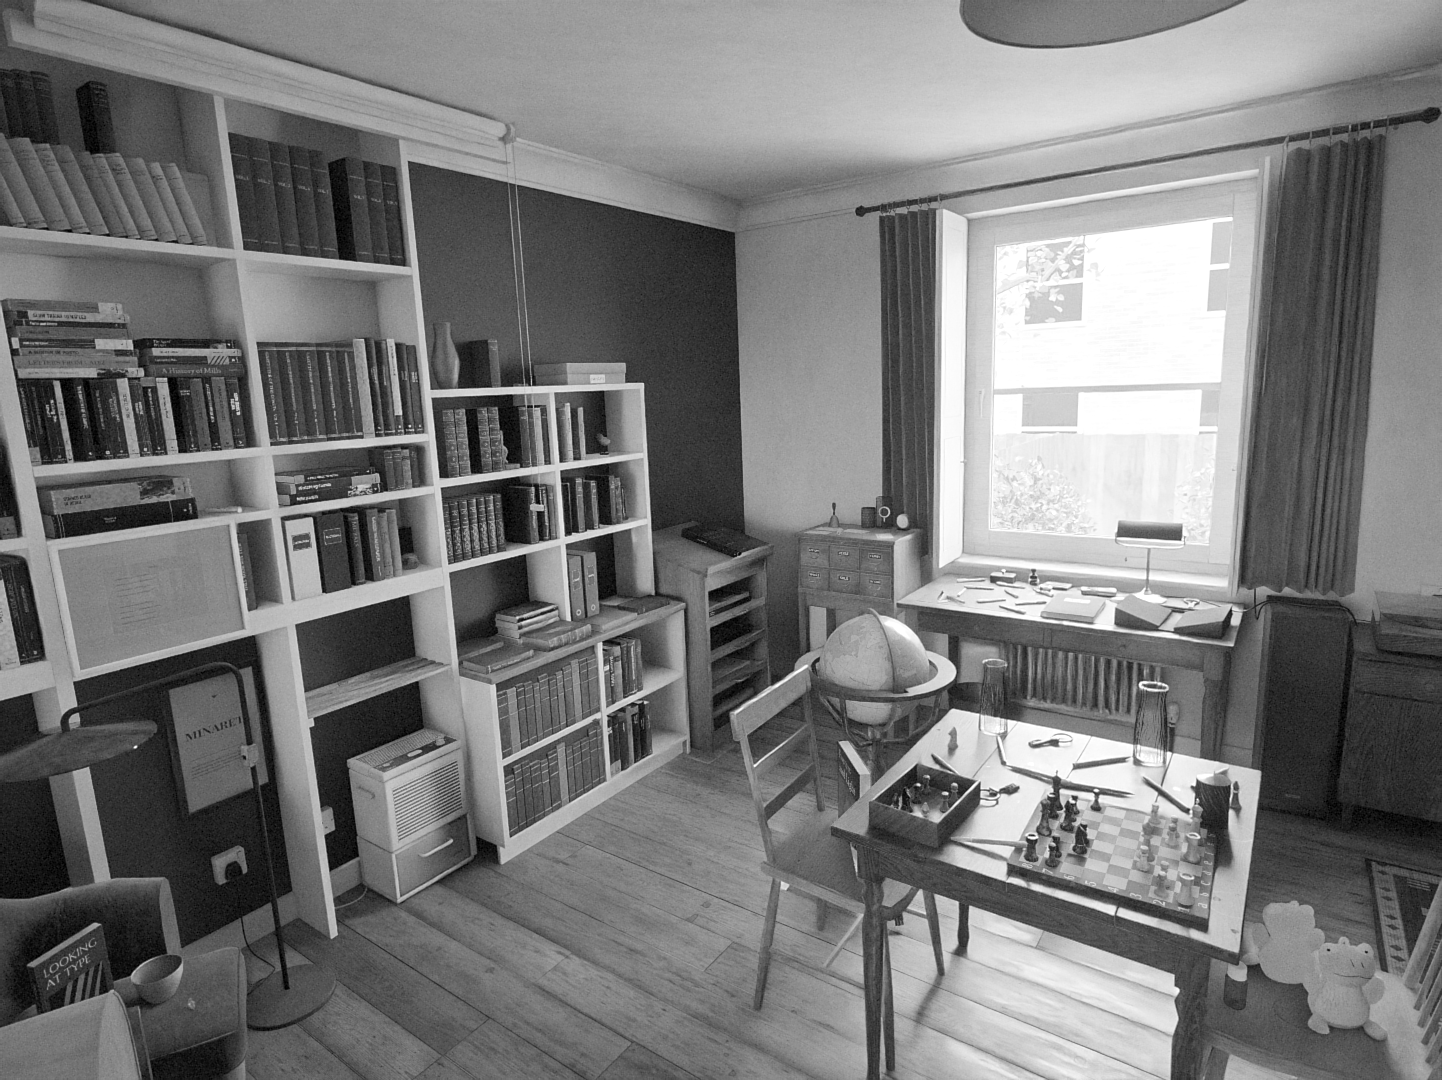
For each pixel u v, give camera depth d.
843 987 2.390
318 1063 2.191
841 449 4.470
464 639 3.319
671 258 4.196
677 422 4.336
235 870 2.590
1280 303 3.111
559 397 3.641
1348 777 3.012
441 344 2.974
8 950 1.863
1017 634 3.437
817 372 4.476
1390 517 3.146
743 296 4.668
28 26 1.869
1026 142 3.535
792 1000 2.348
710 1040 2.217
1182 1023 1.549
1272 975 1.737
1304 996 1.696
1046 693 3.948
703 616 3.824
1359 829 3.083
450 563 2.982
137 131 2.281
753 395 4.742
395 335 2.868
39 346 1.977
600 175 3.648
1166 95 2.992
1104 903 1.570
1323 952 1.607
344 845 2.955
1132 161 3.433
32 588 2.014
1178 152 3.334
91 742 1.856
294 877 2.779
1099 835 1.775
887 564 3.840
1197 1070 1.550
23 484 1.956
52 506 2.032
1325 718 3.069
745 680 4.409
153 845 2.448
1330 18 2.370
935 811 1.912
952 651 4.184
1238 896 1.574
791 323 4.518
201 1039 1.759
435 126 2.717
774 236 4.488
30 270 2.114
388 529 2.781
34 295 2.124
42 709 2.146
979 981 2.392
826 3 2.154
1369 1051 1.554
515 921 2.749
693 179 3.943
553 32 2.262
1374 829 3.079
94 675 2.103
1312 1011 1.637
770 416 4.699
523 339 3.451
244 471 2.490
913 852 1.766
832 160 3.702
